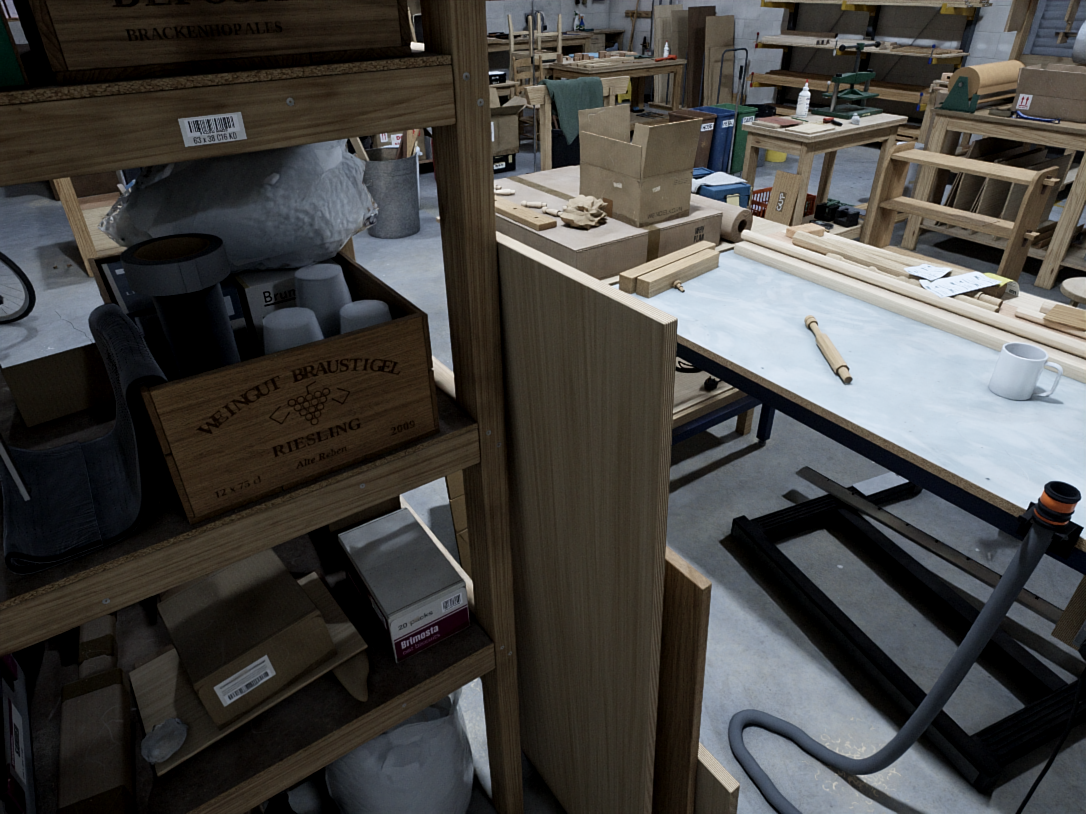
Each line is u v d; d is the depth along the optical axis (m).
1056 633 1.243
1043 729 1.689
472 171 0.807
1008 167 3.178
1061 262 4.039
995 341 1.628
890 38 7.409
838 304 1.869
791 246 2.086
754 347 1.664
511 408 1.022
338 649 1.161
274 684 1.090
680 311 1.844
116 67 0.588
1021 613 2.074
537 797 1.632
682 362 2.858
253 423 0.798
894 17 7.309
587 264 1.990
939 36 7.014
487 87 0.772
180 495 0.784
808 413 1.486
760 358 1.616
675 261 2.031
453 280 0.906
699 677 0.993
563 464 0.948
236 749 1.068
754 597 2.144
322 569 1.391
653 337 0.681
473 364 0.937
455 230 0.857
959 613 2.004
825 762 1.676
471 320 0.901
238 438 0.795
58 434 0.974
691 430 2.464
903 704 1.785
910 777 1.658
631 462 0.801
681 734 1.108
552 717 1.418
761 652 1.971
